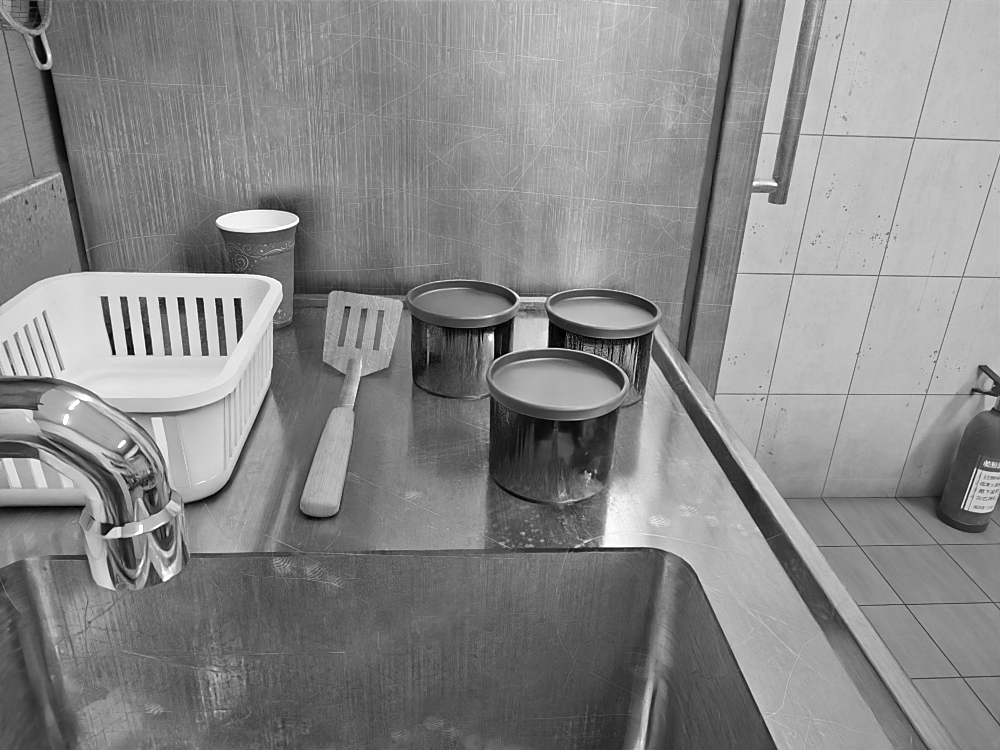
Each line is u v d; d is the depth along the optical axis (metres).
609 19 0.800
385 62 0.801
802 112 0.893
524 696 0.551
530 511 0.532
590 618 0.525
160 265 0.875
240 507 0.522
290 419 0.635
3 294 0.693
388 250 0.887
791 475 1.980
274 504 0.527
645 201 0.884
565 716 0.563
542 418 0.505
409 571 0.496
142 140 0.816
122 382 0.677
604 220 0.890
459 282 0.723
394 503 0.534
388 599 0.505
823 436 1.936
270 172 0.840
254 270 0.767
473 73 0.812
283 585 0.493
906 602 1.664
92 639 0.501
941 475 2.016
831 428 1.928
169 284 0.671
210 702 0.532
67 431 0.154
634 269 0.919
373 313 0.764
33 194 0.744
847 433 1.938
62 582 0.480
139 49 0.779
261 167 0.837
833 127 1.609
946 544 1.857
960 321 1.826
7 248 0.699
